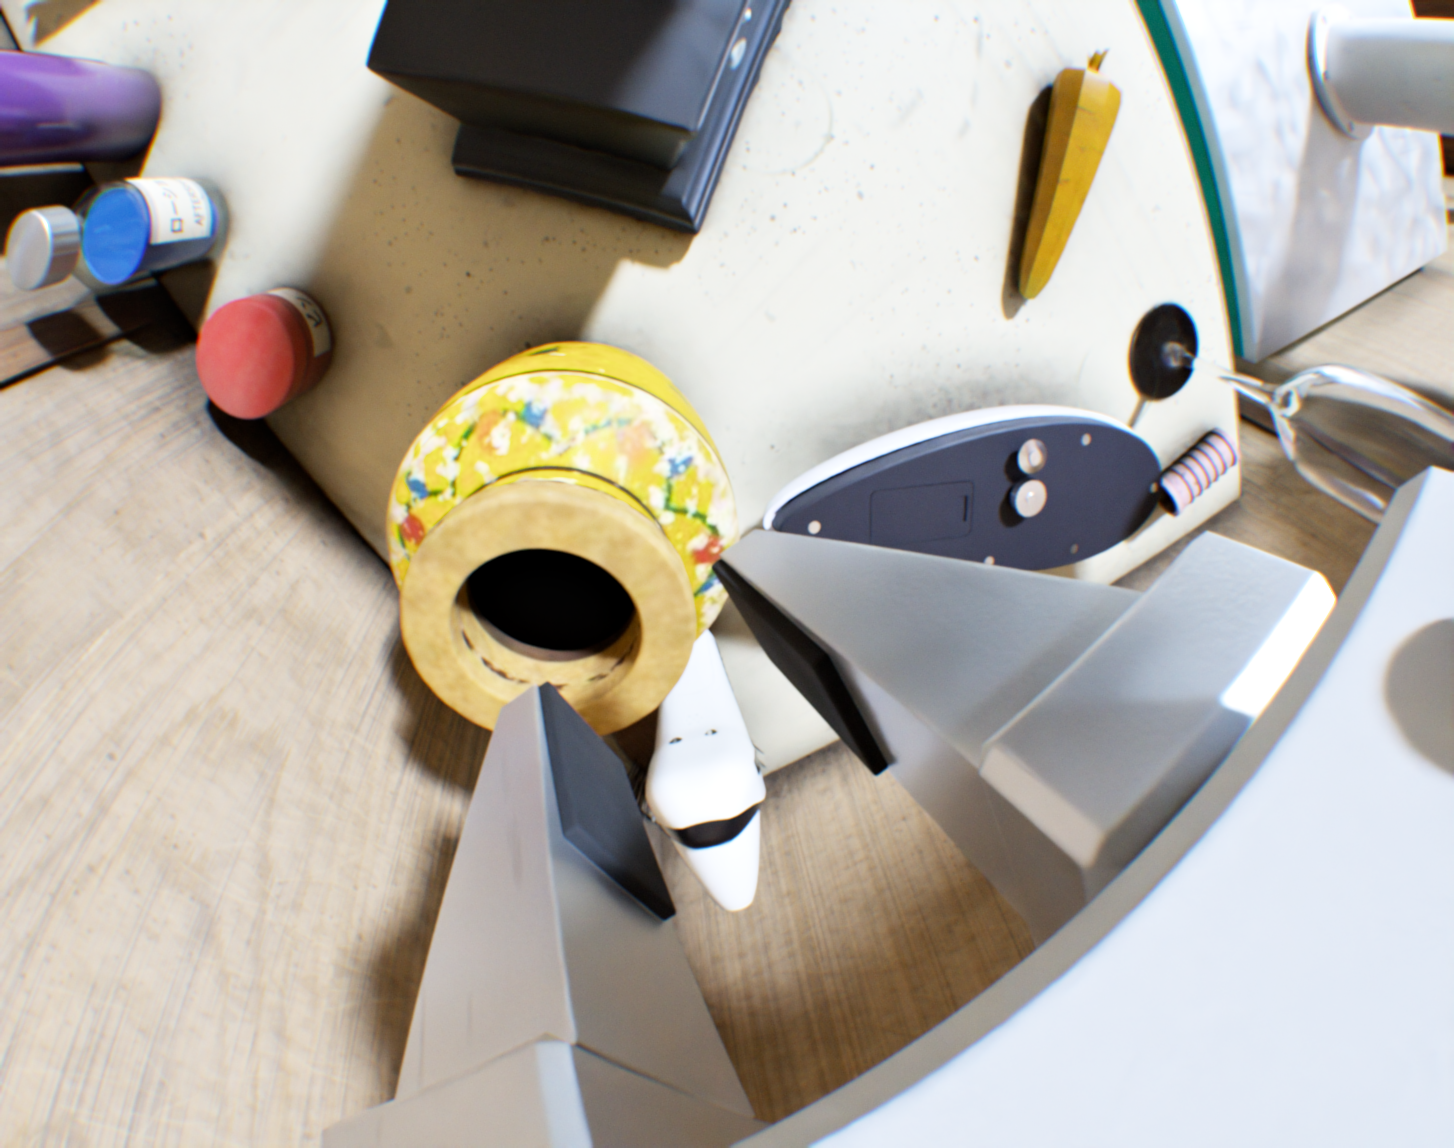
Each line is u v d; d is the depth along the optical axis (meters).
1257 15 0.203
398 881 0.211
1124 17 0.179
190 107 0.162
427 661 0.139
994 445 0.242
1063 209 0.220
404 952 0.193
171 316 0.212
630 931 0.056
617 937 0.052
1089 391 0.292
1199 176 0.308
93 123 0.122
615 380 0.150
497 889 0.052
